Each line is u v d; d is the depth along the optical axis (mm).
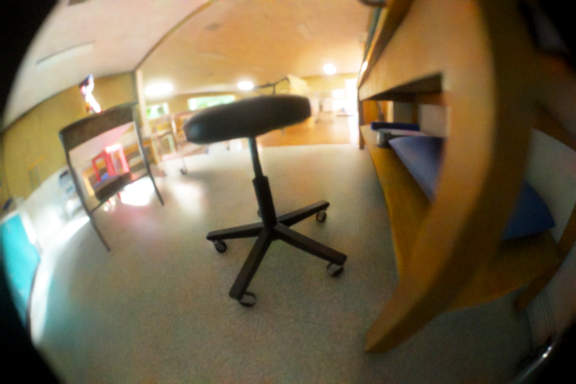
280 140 2690
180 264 572
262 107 267
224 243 634
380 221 703
